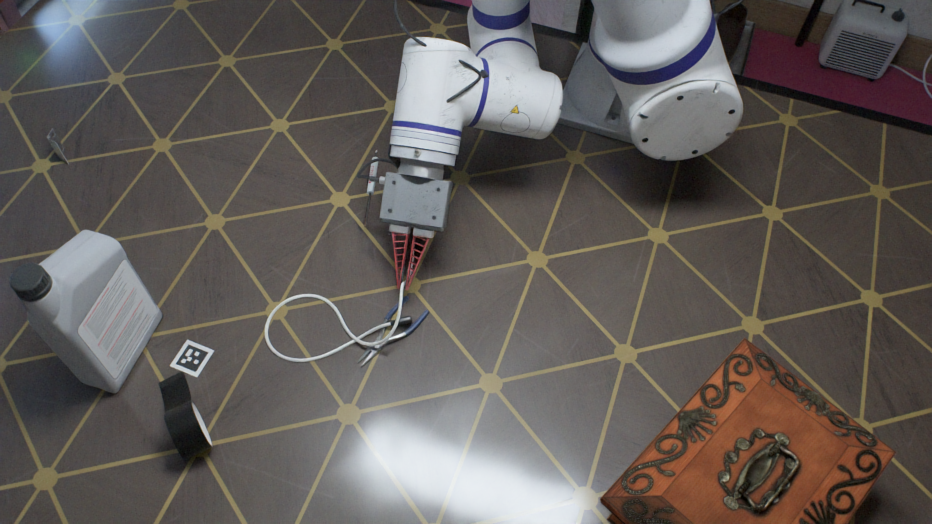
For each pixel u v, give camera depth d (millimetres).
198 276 1200
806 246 1251
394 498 1018
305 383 1105
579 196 1299
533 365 1127
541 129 1141
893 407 1099
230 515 1001
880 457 936
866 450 934
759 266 1228
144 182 1300
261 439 1059
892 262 1236
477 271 1214
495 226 1262
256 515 1002
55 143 1276
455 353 1135
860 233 1267
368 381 1109
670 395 1104
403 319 1145
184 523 995
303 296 1180
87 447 1047
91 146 1343
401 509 1010
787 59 2668
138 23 1520
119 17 1529
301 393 1097
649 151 1133
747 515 885
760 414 953
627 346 1146
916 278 1220
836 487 907
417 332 1153
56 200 1277
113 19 1525
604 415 1086
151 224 1253
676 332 1160
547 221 1269
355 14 1542
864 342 1156
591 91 1338
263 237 1243
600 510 1013
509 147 1356
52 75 1437
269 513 1004
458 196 1294
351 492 1021
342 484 1027
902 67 2659
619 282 1207
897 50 2491
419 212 1118
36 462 1034
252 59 1467
